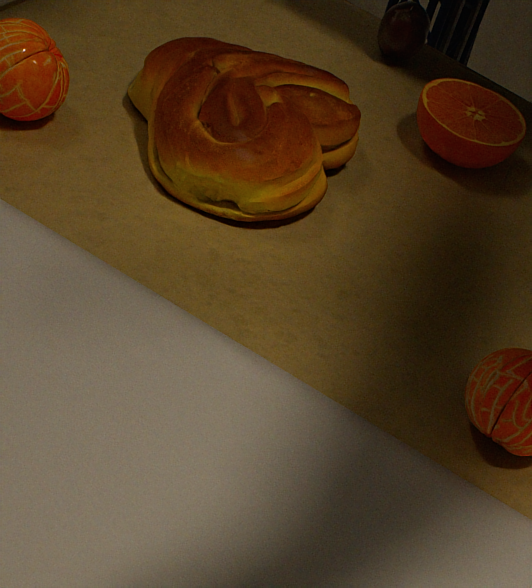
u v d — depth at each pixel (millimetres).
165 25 786
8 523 496
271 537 526
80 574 489
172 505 524
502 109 762
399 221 709
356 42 836
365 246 685
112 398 556
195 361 586
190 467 541
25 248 608
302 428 575
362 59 823
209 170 639
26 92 646
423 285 674
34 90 646
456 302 672
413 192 733
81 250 618
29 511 502
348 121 693
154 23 784
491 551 554
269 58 702
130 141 692
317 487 552
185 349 590
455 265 694
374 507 553
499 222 735
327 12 854
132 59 749
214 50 688
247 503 536
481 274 695
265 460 555
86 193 651
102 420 546
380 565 532
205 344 596
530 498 585
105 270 612
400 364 626
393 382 615
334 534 537
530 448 577
